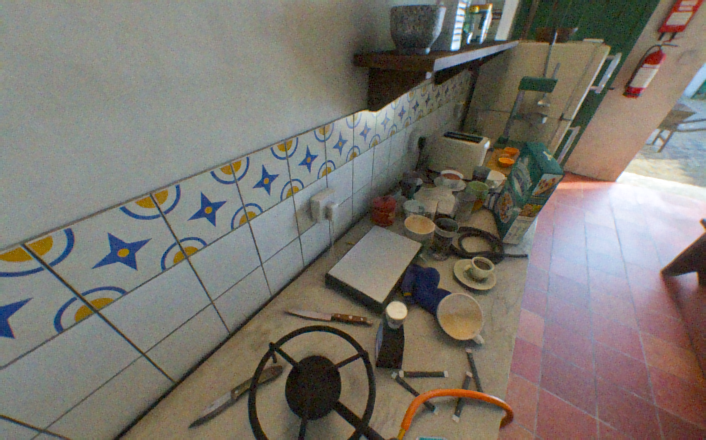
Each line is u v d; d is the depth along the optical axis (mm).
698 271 1856
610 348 1517
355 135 786
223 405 518
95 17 281
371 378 486
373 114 827
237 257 569
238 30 407
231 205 507
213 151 445
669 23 2342
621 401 1301
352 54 652
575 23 2513
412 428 494
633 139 2881
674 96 2565
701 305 1752
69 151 302
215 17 375
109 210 348
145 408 514
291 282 804
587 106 2773
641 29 2320
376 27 692
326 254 875
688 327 1623
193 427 496
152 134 363
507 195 924
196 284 506
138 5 305
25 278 305
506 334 646
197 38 366
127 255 386
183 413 514
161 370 516
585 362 1453
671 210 2667
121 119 330
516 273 807
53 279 326
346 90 684
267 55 463
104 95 309
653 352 1498
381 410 518
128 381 463
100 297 376
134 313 427
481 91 1699
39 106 272
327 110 651
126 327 424
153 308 451
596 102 2719
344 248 899
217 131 438
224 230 515
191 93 385
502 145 1636
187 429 493
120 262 382
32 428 369
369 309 704
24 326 320
